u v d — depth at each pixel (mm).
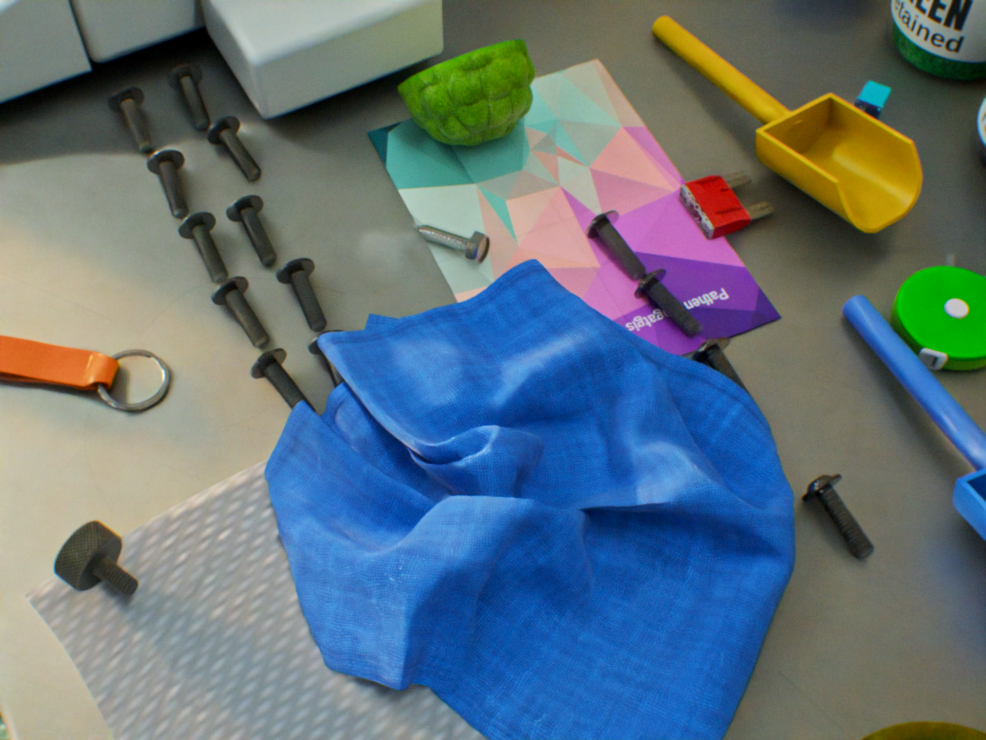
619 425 523
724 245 594
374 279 586
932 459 531
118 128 640
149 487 528
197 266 591
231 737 469
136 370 560
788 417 543
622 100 646
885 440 536
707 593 493
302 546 495
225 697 477
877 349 550
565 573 486
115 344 567
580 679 478
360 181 619
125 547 512
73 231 604
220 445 538
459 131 595
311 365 560
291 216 607
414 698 476
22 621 496
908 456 532
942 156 624
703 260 589
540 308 565
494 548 471
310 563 492
